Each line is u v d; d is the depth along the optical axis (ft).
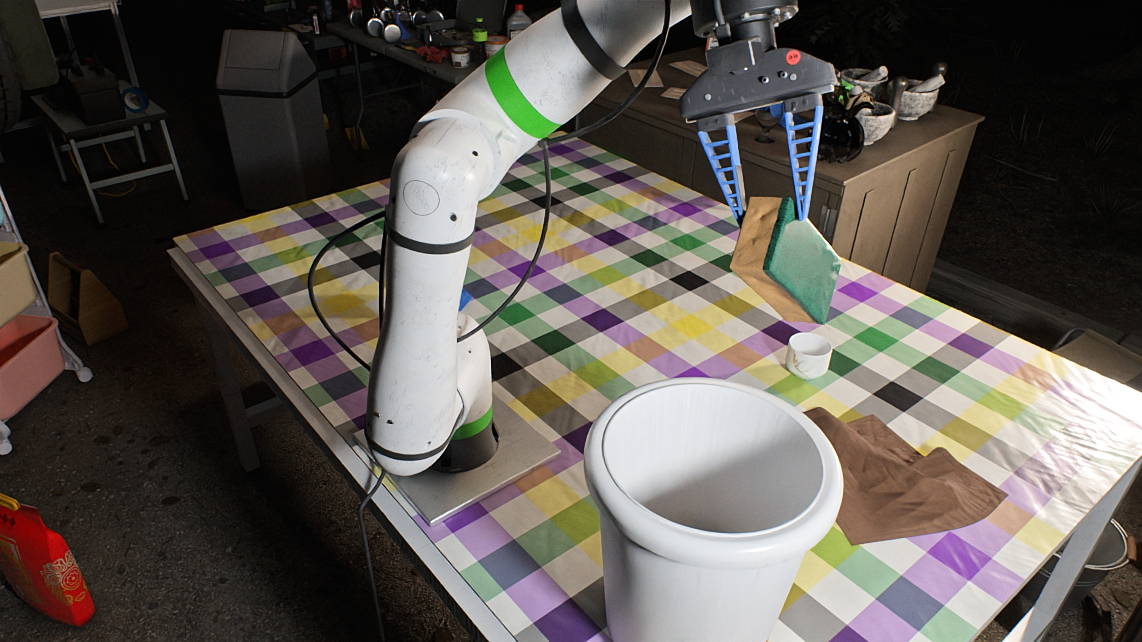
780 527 2.865
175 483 8.176
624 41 3.122
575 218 7.255
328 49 14.849
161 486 8.139
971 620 3.791
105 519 7.768
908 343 5.681
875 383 5.294
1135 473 5.299
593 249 6.775
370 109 17.585
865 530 4.238
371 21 13.040
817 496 2.988
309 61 12.727
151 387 9.461
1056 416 5.037
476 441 4.479
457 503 4.309
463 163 2.981
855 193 7.287
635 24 3.074
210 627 6.793
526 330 5.758
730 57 2.369
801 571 4.016
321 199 7.520
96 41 21.853
